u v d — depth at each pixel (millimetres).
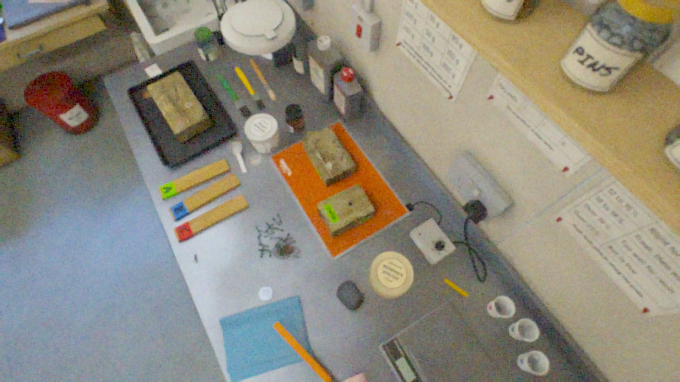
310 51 1048
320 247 945
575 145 535
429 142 916
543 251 726
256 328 858
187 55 1278
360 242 942
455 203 931
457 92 718
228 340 847
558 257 694
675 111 365
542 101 384
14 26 1571
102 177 2094
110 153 2168
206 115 1086
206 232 974
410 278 842
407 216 977
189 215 998
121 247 1896
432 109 830
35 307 1767
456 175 803
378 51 917
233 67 1245
